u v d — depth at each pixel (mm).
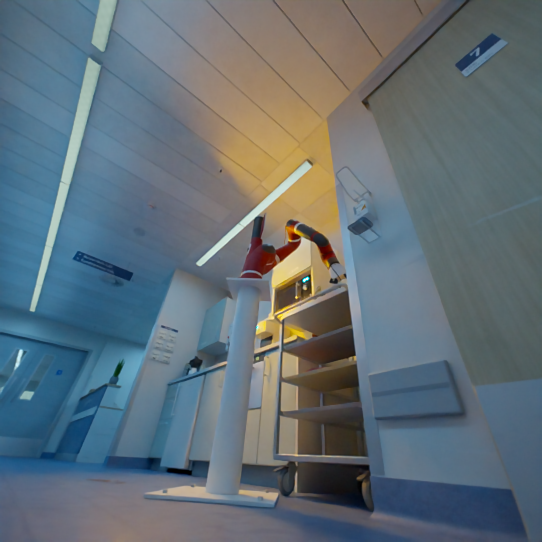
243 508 815
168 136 2614
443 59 1370
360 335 1115
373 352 1037
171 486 1319
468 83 1168
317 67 2093
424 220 1030
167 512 680
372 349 1046
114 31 2005
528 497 548
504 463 594
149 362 3496
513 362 654
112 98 2369
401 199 1274
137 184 3096
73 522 529
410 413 823
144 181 3057
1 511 564
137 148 2735
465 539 626
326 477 1623
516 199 812
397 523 739
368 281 1211
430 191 1068
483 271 793
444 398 774
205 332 4022
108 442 4399
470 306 778
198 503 851
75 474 1727
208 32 1967
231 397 1195
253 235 1848
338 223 3238
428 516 708
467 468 693
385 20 1861
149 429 3175
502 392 645
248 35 1966
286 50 2021
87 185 3152
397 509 764
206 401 2613
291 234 2113
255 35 1963
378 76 1777
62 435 5721
